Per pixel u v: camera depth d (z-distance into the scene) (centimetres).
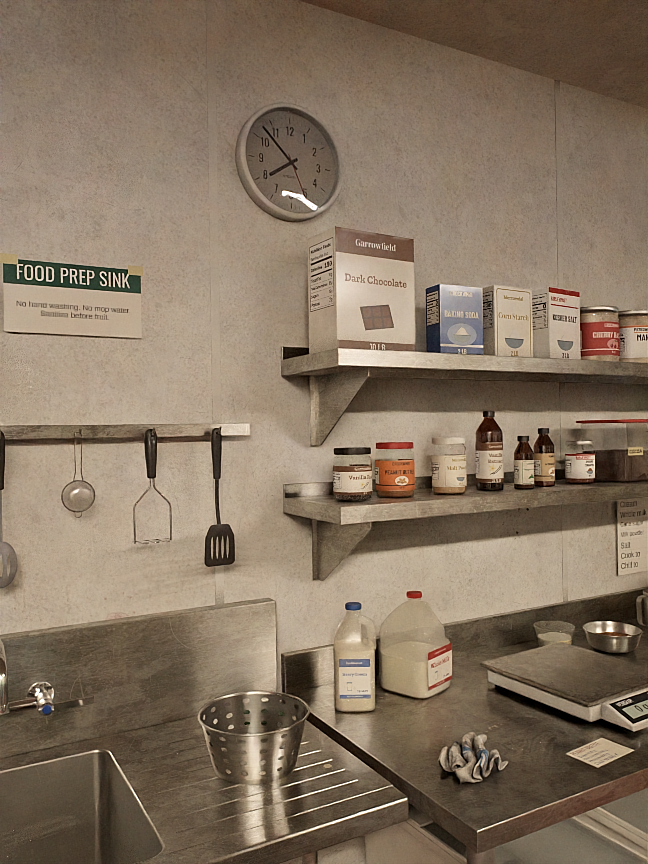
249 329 184.8
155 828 122.9
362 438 201.1
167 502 166.0
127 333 168.5
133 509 161.9
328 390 185.7
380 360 167.3
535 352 211.9
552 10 198.9
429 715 169.6
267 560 186.7
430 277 213.1
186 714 170.0
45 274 159.8
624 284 254.8
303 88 192.9
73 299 162.7
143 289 171.5
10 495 157.0
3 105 156.9
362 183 201.8
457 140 218.4
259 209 186.4
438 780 138.1
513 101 229.7
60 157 162.6
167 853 115.5
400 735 158.8
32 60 159.8
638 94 250.2
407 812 131.9
